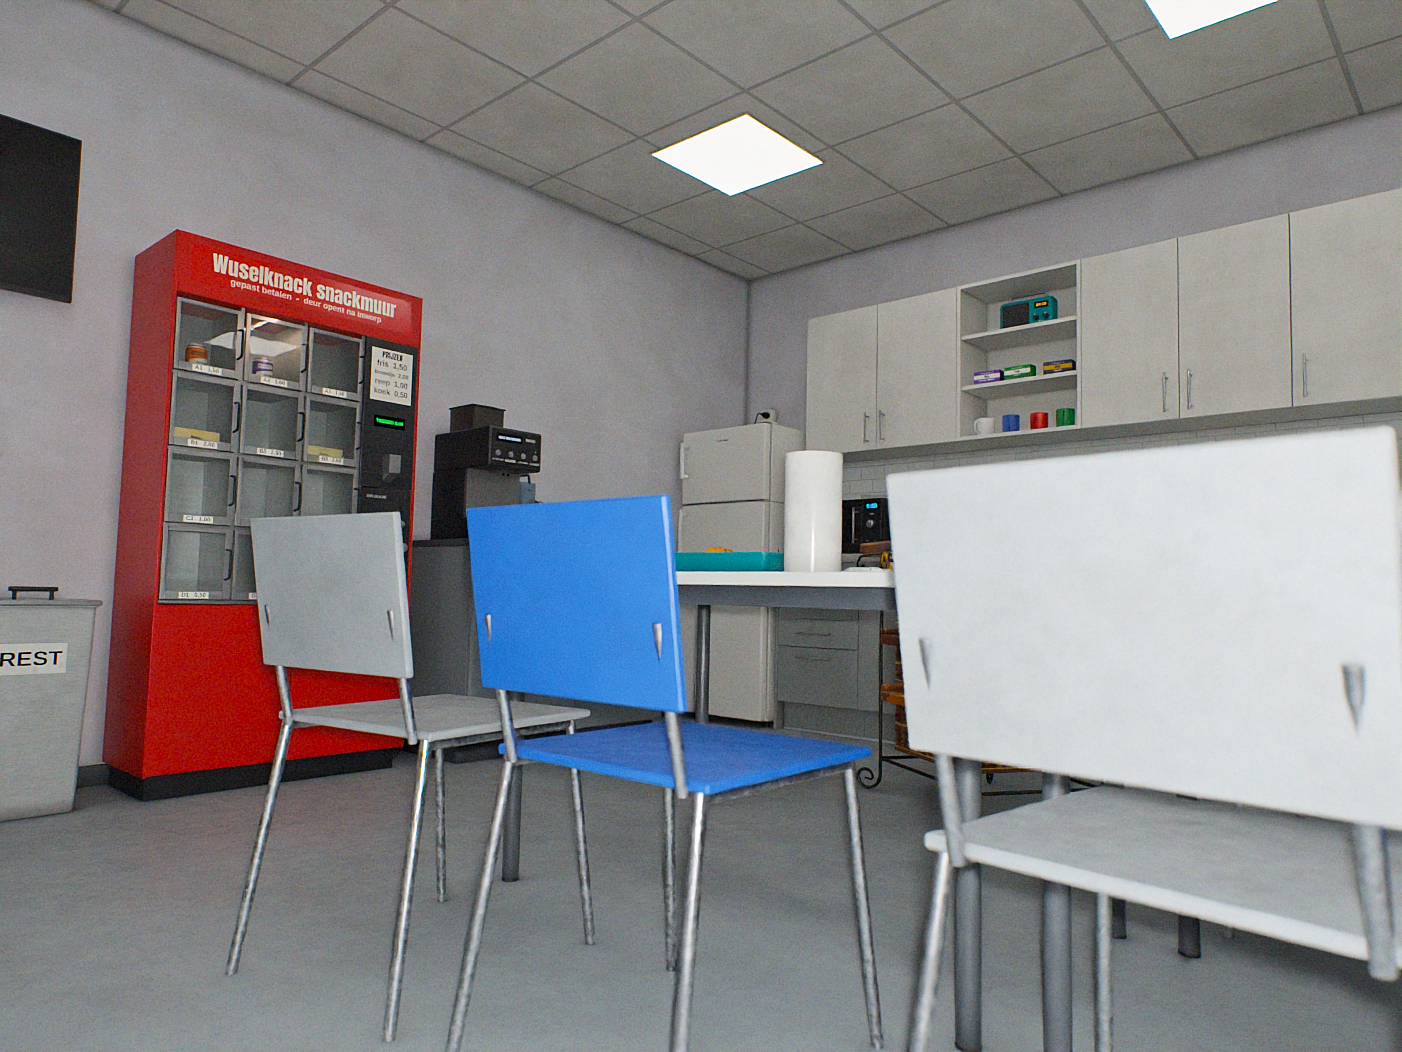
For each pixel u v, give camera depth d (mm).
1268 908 735
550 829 2716
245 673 3165
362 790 3184
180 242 3055
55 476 3129
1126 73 3535
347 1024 1486
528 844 2551
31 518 3077
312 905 2032
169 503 3008
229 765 3119
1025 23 3242
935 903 920
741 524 5004
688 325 5500
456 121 4003
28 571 3066
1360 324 3482
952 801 897
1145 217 4340
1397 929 696
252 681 3182
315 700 3342
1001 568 822
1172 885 788
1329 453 637
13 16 3086
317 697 3348
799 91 3703
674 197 4715
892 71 3550
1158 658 732
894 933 1938
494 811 1404
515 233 4577
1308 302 3597
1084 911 2106
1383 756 631
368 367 3531
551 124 4008
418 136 4144
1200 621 707
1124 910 1948
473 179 4403
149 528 3035
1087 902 2170
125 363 3294
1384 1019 1596
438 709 1818
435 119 3990
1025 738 821
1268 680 677
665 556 1136
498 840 1400
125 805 2908
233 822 2725
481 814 2879
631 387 5136
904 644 904
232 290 3171
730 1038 1465
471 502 3965
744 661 4928
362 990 1611
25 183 3035
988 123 3921
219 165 3550
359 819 2787
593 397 4925
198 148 3497
